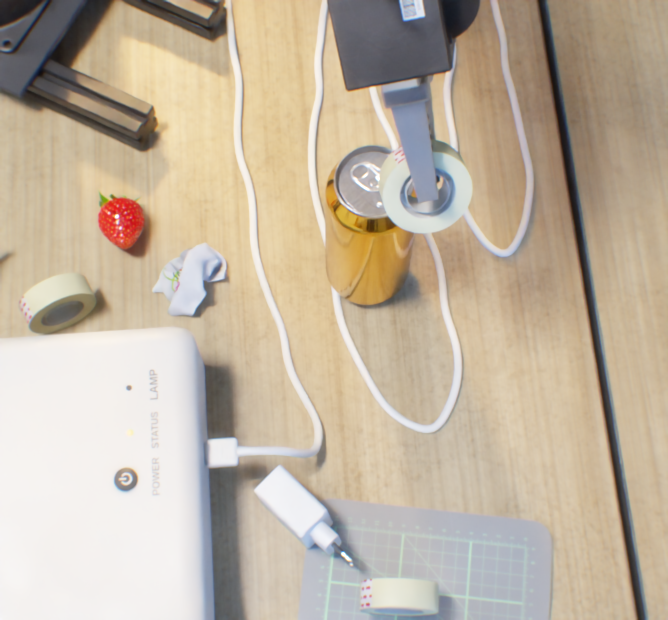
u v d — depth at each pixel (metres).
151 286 0.938
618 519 0.874
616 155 0.980
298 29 1.021
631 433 0.897
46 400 0.809
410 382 0.911
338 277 0.892
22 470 0.792
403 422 0.894
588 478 0.885
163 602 0.762
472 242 0.952
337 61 1.010
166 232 0.954
